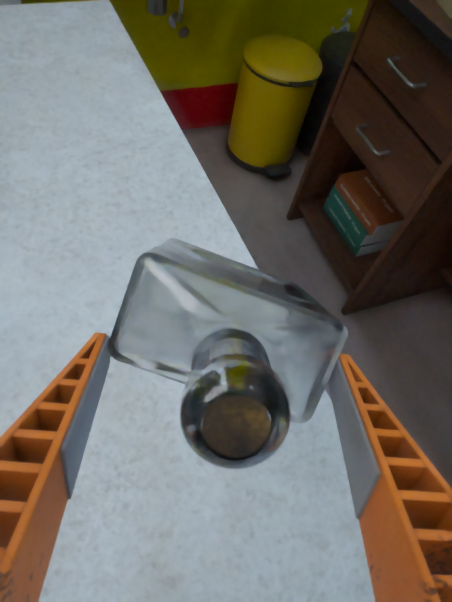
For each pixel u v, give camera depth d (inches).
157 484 12.85
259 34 59.38
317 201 59.20
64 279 15.95
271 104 56.17
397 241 42.99
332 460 13.98
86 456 12.96
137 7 51.21
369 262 54.91
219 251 17.67
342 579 12.26
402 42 36.86
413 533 4.14
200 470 13.23
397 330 54.10
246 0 55.04
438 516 4.66
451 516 4.54
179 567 11.85
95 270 16.35
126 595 11.34
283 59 53.74
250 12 56.47
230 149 65.24
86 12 25.43
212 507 12.75
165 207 18.46
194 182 19.48
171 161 19.96
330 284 56.27
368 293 51.13
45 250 16.48
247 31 58.43
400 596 4.11
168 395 14.29
